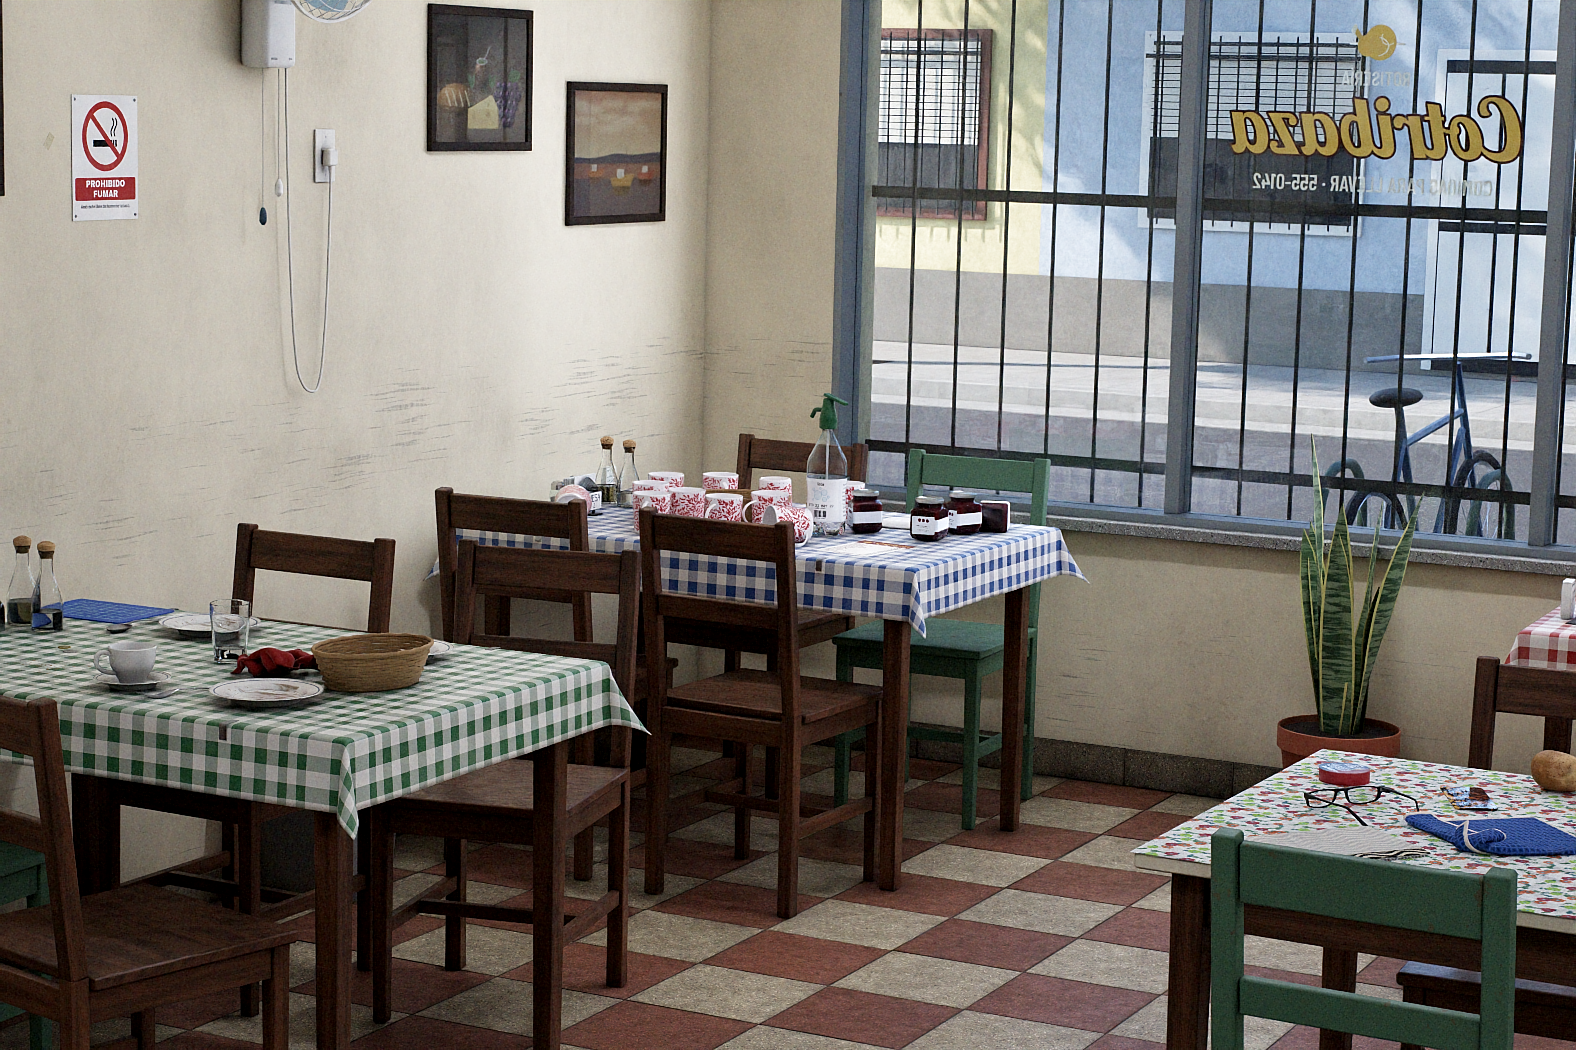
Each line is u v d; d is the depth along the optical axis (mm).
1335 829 4272
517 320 7495
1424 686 7524
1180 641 7810
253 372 6563
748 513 7206
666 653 7790
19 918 4778
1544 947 3940
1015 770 7365
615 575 5963
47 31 5887
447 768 4997
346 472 6903
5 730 4435
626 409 8011
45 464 5990
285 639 5595
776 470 8302
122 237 6138
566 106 7613
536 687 5240
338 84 6748
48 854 4414
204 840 6551
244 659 5243
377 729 4827
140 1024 4991
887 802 6780
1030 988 6082
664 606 6603
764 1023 5808
